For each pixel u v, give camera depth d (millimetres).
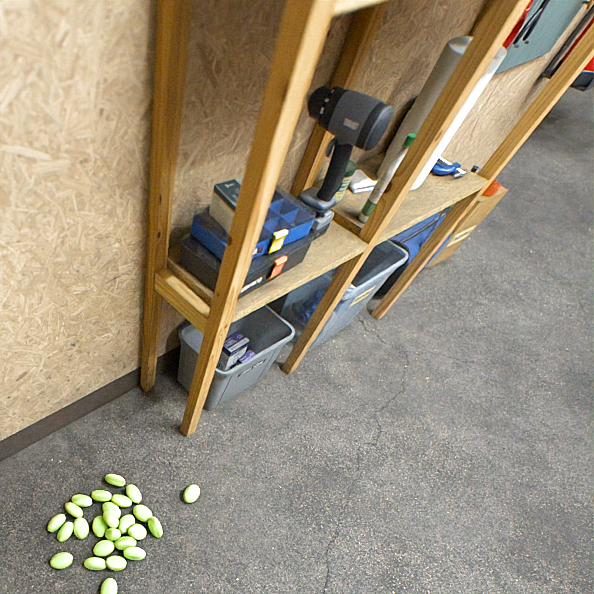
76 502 1047
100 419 1219
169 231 775
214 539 1047
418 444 1188
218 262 804
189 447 1176
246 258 630
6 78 472
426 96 822
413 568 1017
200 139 693
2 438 1059
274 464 1152
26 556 1022
